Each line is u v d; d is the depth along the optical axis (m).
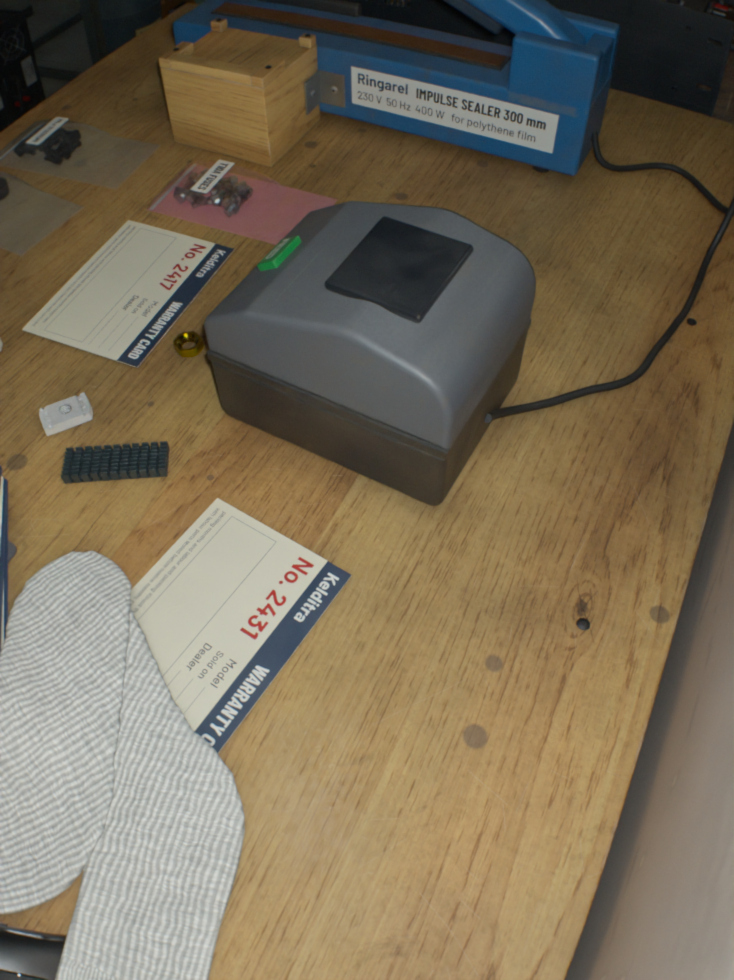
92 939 0.372
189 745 0.432
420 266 0.474
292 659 0.469
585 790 0.424
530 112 0.716
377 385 0.462
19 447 0.565
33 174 0.769
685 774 0.359
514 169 0.765
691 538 0.518
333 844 0.409
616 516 0.528
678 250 0.692
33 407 0.587
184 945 0.376
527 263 0.506
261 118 0.729
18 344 0.626
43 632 0.468
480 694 0.456
